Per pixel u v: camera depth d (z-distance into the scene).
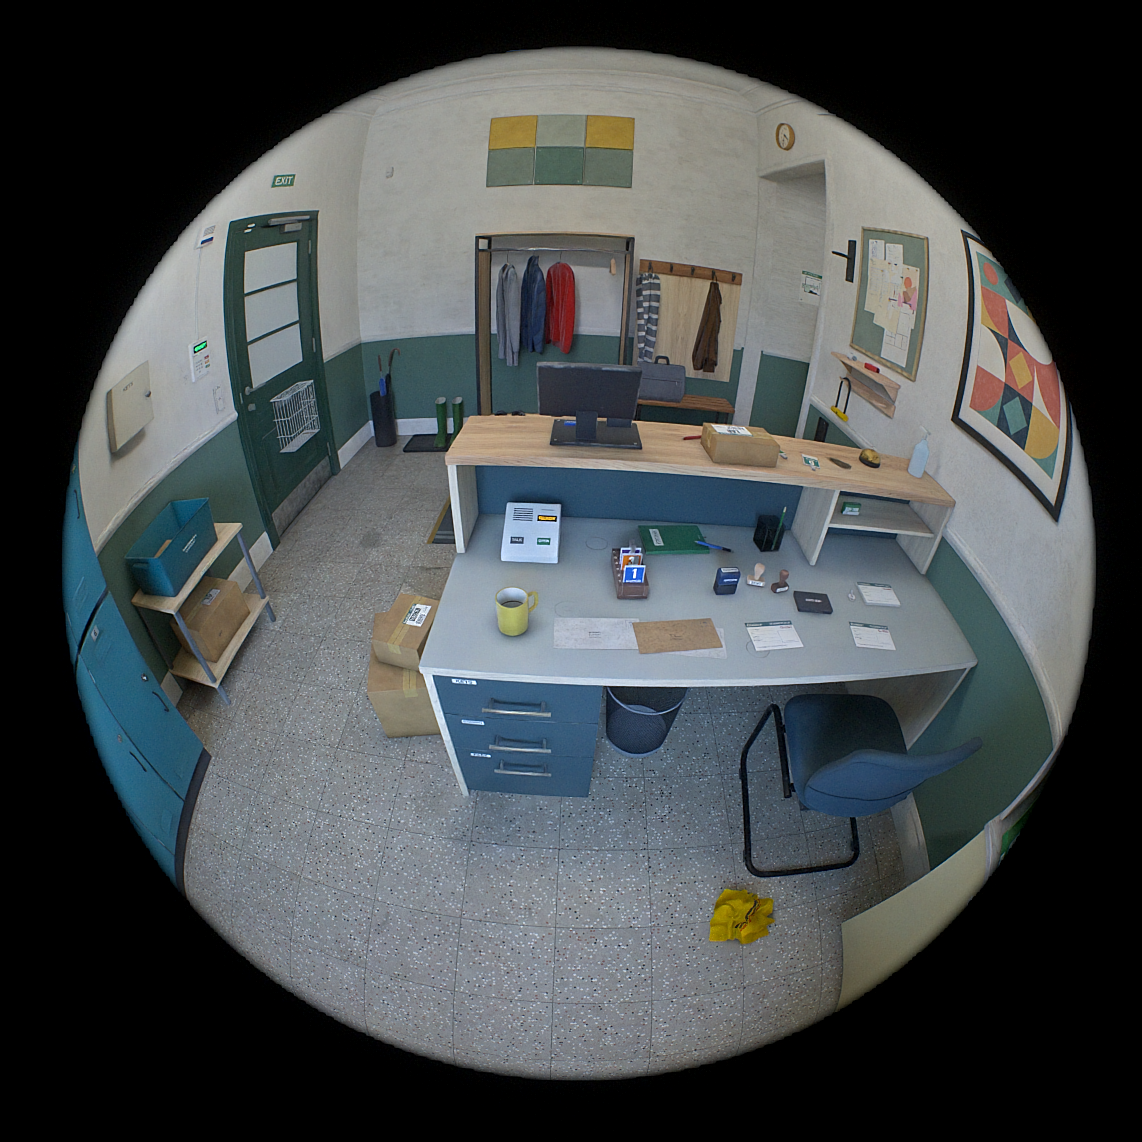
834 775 0.955
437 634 1.191
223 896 0.940
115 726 0.811
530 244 3.154
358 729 1.735
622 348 3.445
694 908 1.225
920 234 1.097
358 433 3.855
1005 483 1.002
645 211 2.955
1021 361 0.765
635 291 3.386
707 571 1.448
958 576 1.279
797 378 3.739
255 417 2.315
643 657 1.162
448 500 3.186
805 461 1.366
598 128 2.449
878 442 1.816
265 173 1.342
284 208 1.839
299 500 2.991
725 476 1.291
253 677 1.862
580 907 1.239
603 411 1.297
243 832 1.235
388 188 2.733
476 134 2.474
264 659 1.961
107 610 0.879
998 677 0.997
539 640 1.195
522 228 3.066
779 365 3.684
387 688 1.564
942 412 1.321
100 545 1.078
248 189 1.295
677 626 1.249
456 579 1.370
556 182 2.790
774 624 1.264
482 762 1.391
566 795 1.513
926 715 1.344
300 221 2.103
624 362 3.293
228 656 1.743
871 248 1.521
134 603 1.341
